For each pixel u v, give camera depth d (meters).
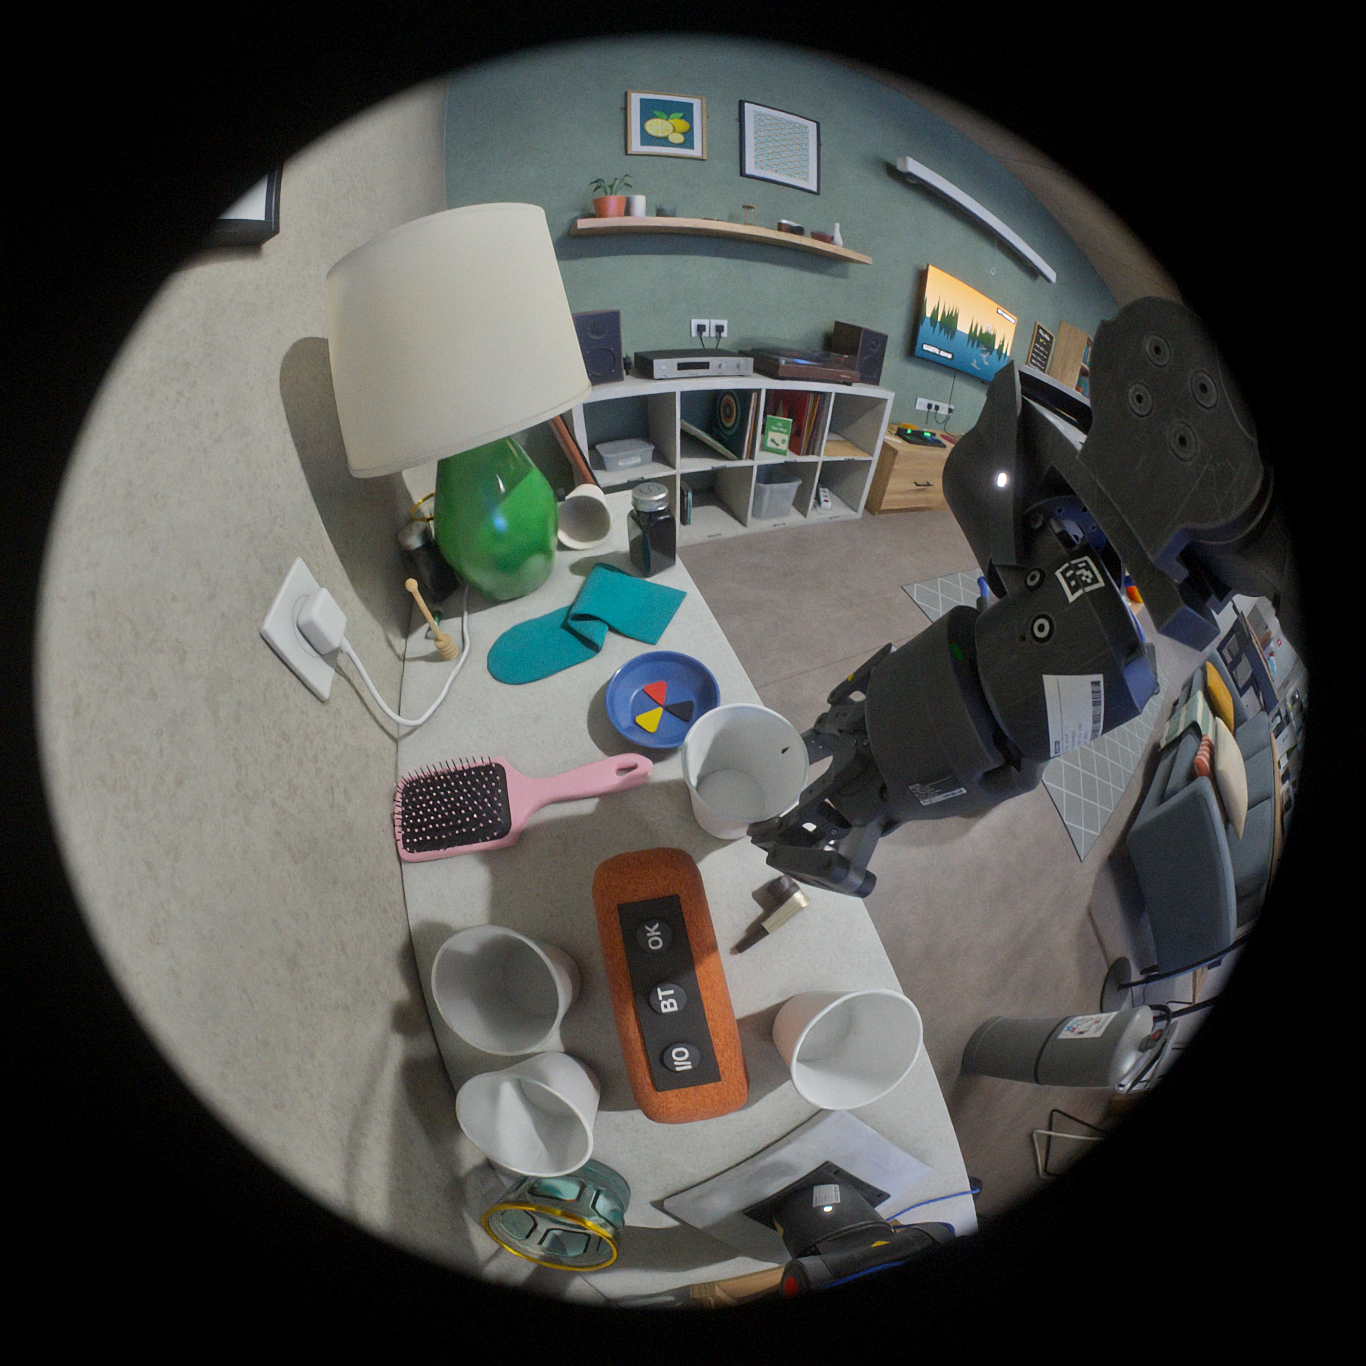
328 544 0.270
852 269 1.126
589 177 0.623
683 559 1.760
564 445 0.836
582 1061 0.187
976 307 1.204
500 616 0.443
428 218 0.102
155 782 0.059
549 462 1.646
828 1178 0.092
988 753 0.093
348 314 0.137
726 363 1.209
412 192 0.260
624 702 0.361
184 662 0.094
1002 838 0.957
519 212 0.140
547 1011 0.205
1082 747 1.106
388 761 0.318
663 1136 0.146
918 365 1.638
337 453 0.281
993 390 0.087
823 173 0.646
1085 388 1.556
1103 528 0.055
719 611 1.562
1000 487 0.090
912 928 0.839
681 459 1.568
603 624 0.415
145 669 0.063
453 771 0.315
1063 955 0.636
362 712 0.294
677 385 1.206
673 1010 0.161
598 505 0.557
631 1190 0.105
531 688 0.382
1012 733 0.090
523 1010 0.202
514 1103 0.142
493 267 0.161
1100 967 0.529
